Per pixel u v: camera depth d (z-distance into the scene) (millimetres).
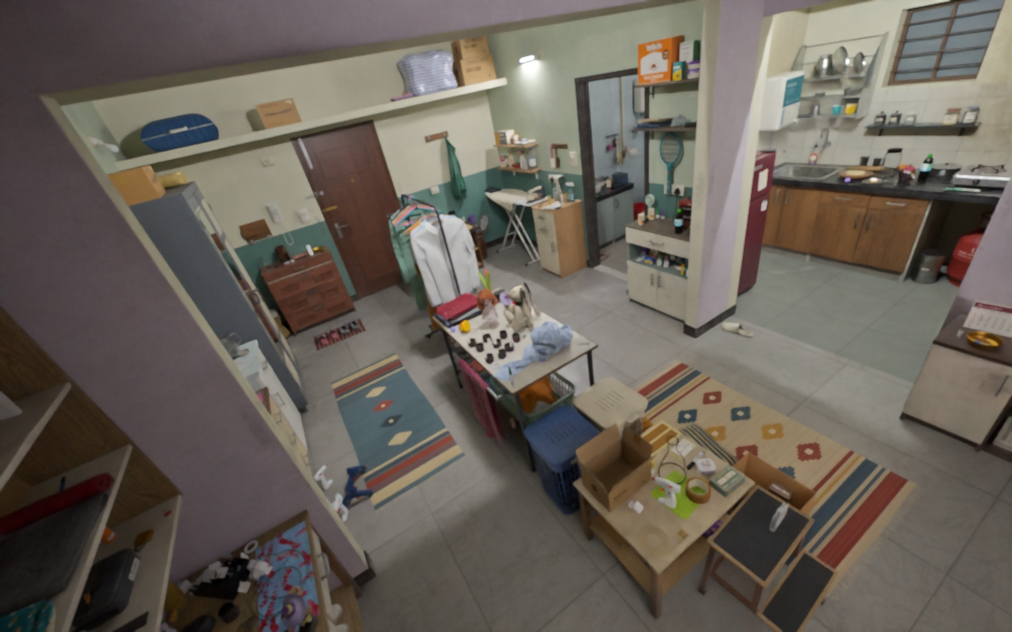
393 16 1323
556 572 2071
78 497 1131
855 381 2760
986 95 3134
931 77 3409
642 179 5993
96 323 1213
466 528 2370
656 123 3296
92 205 1117
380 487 2735
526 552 2186
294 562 1613
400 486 2711
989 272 2107
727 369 3084
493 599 2018
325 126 4581
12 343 1112
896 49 3510
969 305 2225
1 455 936
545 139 4755
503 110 5239
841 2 3605
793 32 3801
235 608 1465
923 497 2052
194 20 1090
